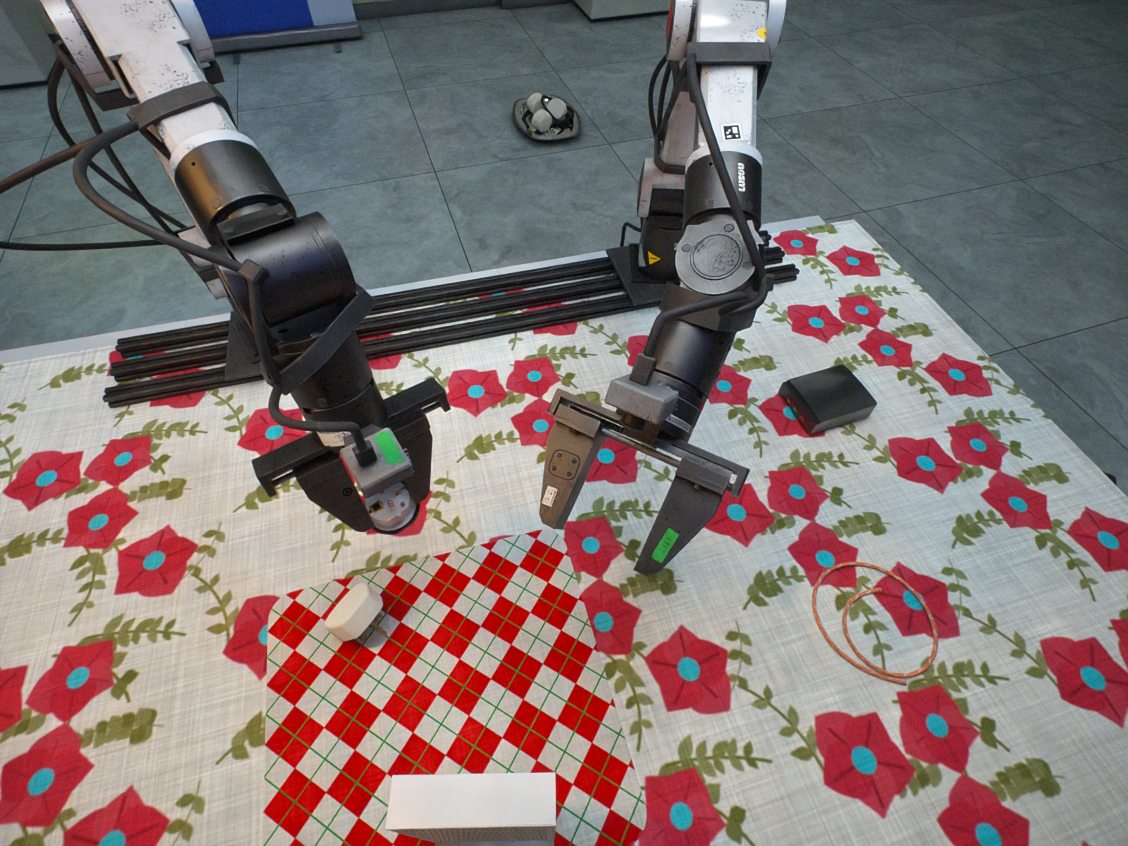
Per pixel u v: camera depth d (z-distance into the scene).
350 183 2.481
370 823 0.487
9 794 0.498
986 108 2.982
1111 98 3.071
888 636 0.589
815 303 0.892
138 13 0.408
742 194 0.430
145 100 0.391
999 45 3.477
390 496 0.512
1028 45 3.483
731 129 0.456
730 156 0.436
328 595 0.604
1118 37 3.578
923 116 2.920
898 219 2.377
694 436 0.737
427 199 2.417
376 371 0.796
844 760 0.522
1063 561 0.641
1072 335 1.979
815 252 0.969
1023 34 3.586
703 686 0.558
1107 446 1.699
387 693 0.548
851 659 0.571
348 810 0.492
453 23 3.565
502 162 2.601
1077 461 0.722
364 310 0.402
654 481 0.696
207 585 0.611
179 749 0.520
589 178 2.531
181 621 0.588
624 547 0.644
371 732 0.528
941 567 0.635
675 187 0.761
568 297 0.881
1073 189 2.532
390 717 0.536
